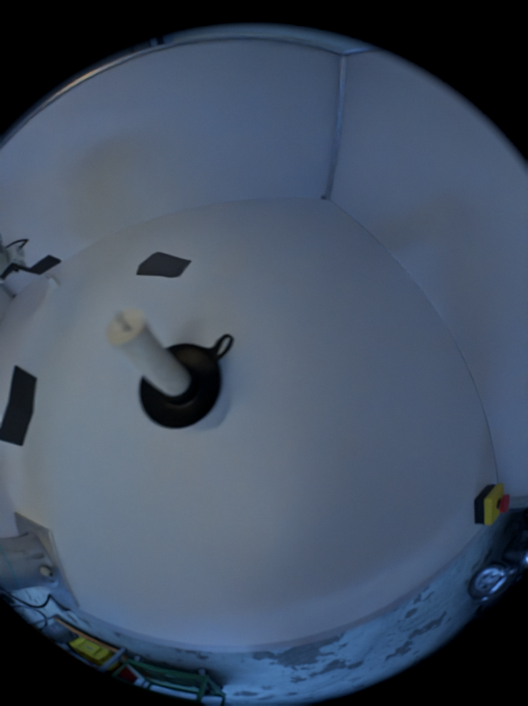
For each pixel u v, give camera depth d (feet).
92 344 1.212
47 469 0.788
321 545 0.672
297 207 2.075
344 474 0.824
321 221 1.882
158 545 0.673
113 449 0.893
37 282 1.905
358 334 1.169
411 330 1.182
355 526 0.698
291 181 2.038
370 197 1.527
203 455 0.893
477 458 0.720
